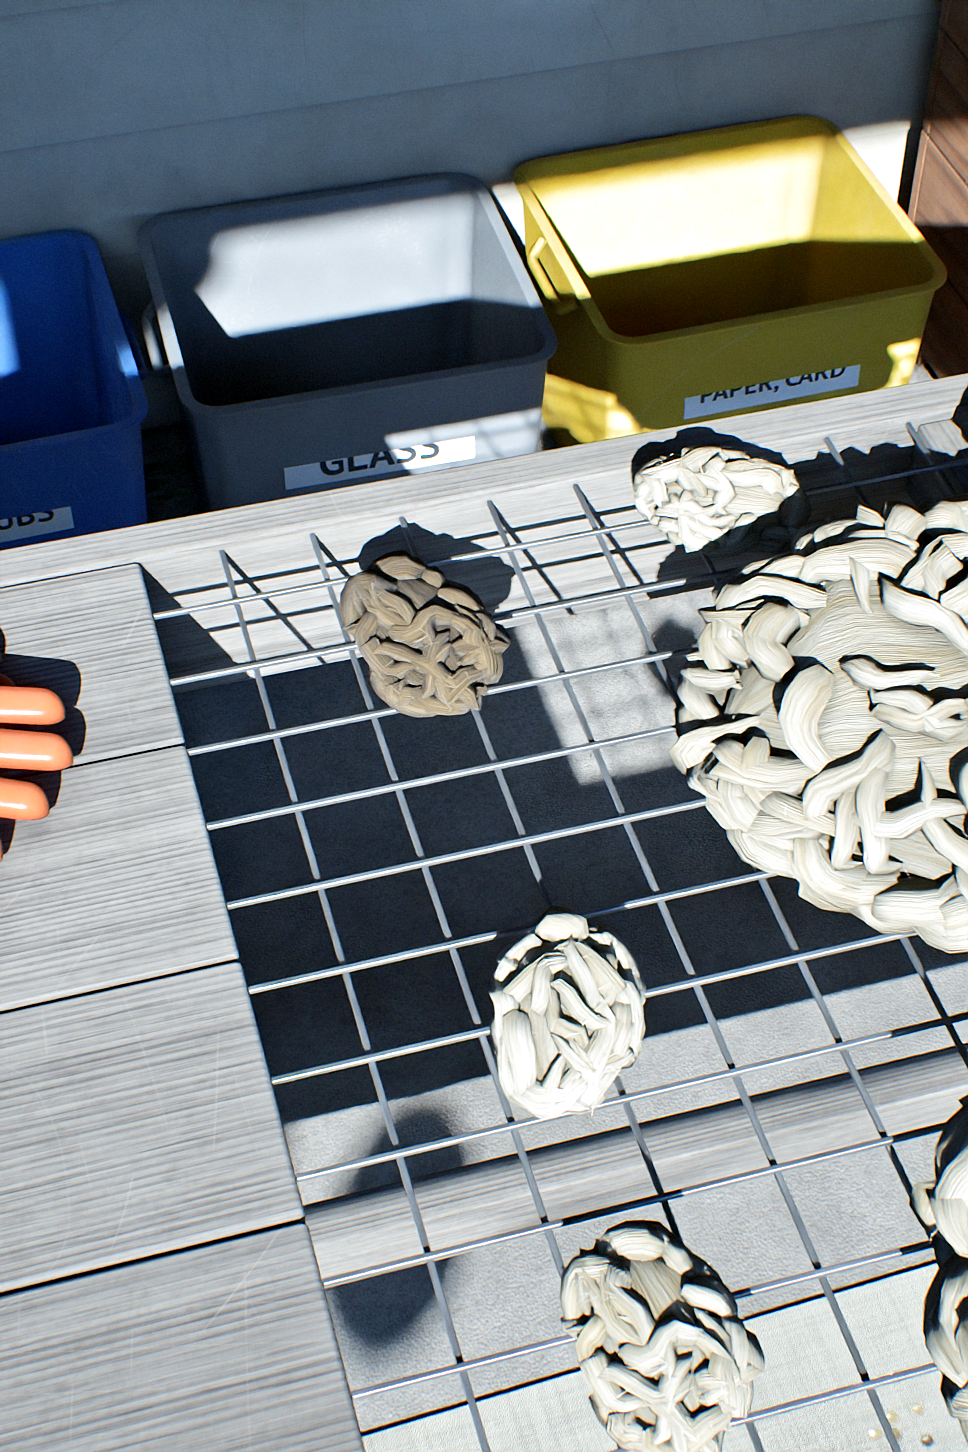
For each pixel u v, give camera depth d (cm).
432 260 247.3
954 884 94.8
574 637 235.0
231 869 212.8
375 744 224.3
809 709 98.2
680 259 256.9
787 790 97.1
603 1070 92.4
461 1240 164.3
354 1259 162.0
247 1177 91.4
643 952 205.7
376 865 213.1
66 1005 97.5
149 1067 95.2
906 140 260.2
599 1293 84.3
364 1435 172.8
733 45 244.3
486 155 245.2
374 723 110.1
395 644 108.5
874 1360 176.7
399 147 241.4
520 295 227.5
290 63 230.4
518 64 237.8
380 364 255.0
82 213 236.3
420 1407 174.4
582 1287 85.0
